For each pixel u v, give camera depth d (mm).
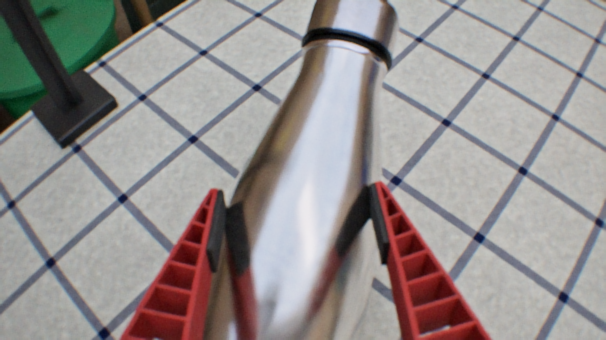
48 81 308
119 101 359
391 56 190
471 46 385
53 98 334
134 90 366
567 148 320
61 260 280
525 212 291
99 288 269
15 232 292
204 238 144
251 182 166
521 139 326
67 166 324
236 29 405
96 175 318
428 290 130
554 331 244
